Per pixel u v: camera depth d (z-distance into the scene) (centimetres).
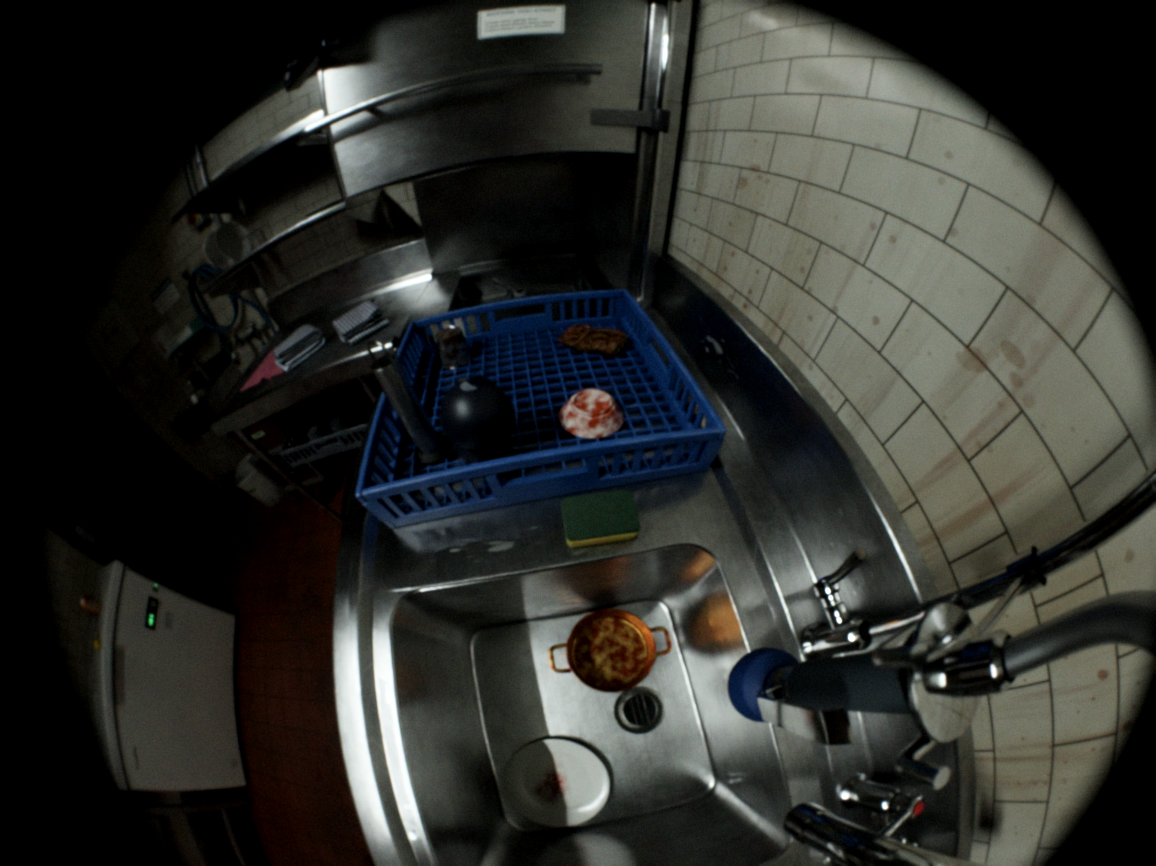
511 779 46.8
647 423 52.9
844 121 9.4
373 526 42.1
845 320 27.1
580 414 49.2
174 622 55.8
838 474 32.7
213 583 108.0
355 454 156.4
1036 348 7.7
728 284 46.0
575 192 79.9
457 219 78.9
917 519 24.7
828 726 8.9
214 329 60.2
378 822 21.1
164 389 61.9
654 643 56.1
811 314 31.8
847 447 31.3
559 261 98.7
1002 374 11.9
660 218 52.1
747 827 31.3
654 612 66.2
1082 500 6.4
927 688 6.8
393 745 28.4
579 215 89.3
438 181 62.2
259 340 84.5
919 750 6.1
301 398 70.4
